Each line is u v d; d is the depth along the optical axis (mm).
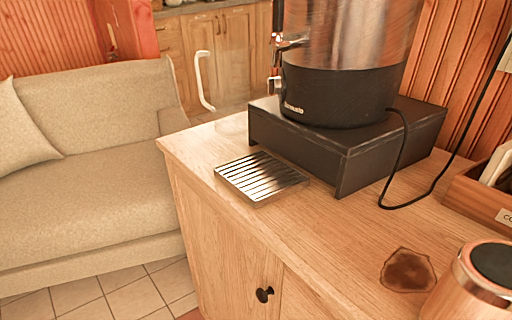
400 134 555
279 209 566
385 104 539
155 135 1835
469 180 488
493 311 281
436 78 650
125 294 1584
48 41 2637
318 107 539
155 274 1668
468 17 559
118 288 1619
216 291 1019
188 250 1081
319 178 590
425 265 446
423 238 487
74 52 2777
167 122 1670
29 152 1526
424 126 581
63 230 1306
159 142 810
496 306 277
